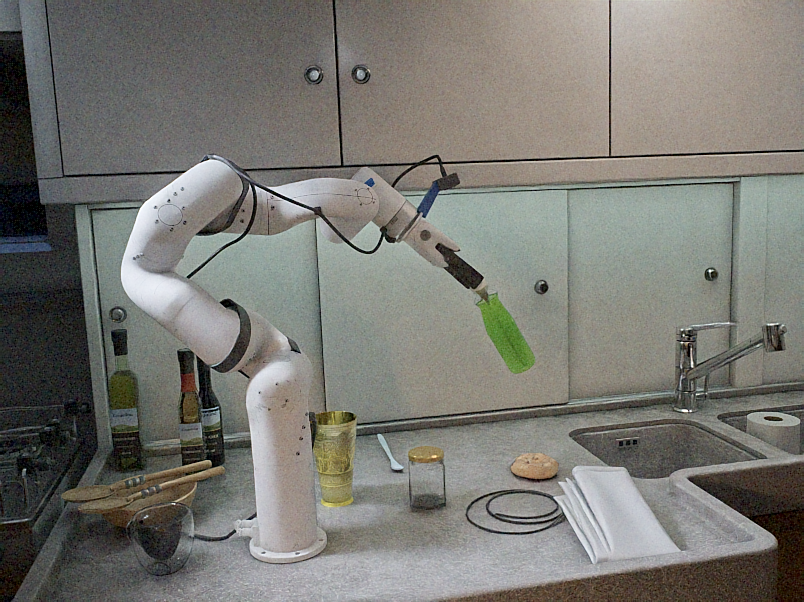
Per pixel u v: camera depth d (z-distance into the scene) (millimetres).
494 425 1840
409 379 1826
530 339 1875
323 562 1194
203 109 1471
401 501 1415
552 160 1629
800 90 1720
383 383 1815
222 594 1111
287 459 1189
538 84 1597
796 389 2028
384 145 1550
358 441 1764
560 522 1301
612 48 1619
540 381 1895
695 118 1678
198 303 1168
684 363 1862
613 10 1608
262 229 1307
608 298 1926
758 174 1729
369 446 1726
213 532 1317
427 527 1302
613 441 1805
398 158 1559
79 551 1266
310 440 1226
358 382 1802
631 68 1633
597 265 1908
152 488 1346
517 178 1615
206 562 1210
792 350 2033
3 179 2153
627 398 1944
